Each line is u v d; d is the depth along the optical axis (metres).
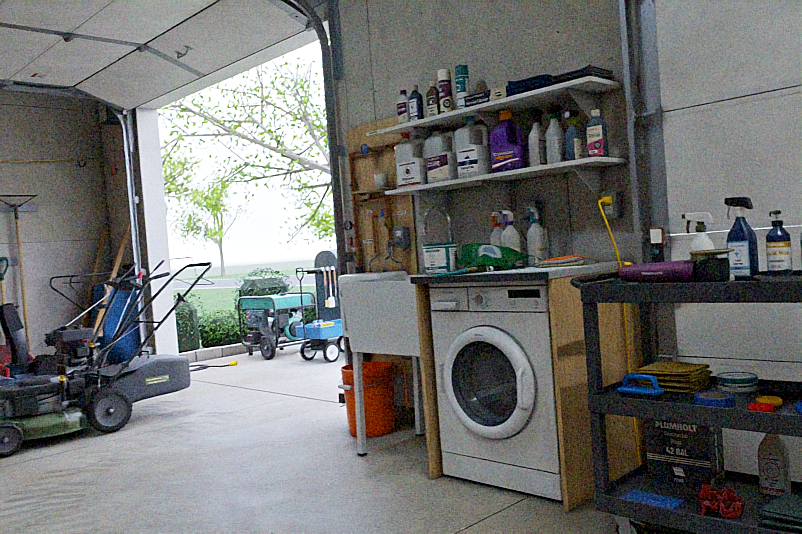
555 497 2.688
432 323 3.073
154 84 5.528
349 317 3.468
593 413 2.279
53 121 6.529
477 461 2.952
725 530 1.994
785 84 2.515
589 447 2.708
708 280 2.074
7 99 6.264
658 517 2.136
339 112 4.320
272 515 2.793
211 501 3.012
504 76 3.437
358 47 4.157
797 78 2.487
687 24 2.745
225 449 3.842
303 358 6.920
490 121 3.355
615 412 2.212
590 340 2.267
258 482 3.225
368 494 2.954
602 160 2.876
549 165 2.999
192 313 7.671
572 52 3.166
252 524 2.713
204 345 7.947
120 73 5.431
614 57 3.026
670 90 2.812
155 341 6.324
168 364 4.805
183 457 3.743
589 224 3.170
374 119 4.106
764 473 2.222
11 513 3.045
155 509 2.963
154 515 2.892
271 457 3.619
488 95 3.280
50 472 3.643
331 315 8.173
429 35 3.759
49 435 4.186
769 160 2.572
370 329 3.370
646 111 2.886
